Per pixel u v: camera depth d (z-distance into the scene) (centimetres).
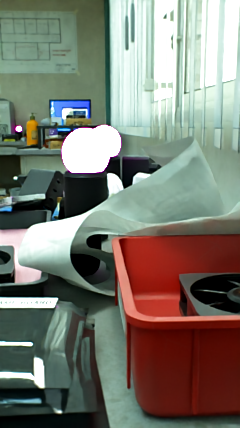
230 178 114.1
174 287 39.8
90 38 500.0
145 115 195.1
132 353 25.0
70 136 58.6
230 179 114.2
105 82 459.6
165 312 36.8
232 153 112.4
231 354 23.3
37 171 71.5
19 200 62.2
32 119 337.8
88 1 493.4
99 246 47.4
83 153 57.3
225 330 23.0
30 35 494.1
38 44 496.2
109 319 36.6
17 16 489.8
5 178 505.3
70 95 508.5
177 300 39.3
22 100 505.2
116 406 25.4
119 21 279.1
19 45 494.7
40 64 499.8
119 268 30.7
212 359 23.3
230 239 39.6
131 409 25.1
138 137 271.5
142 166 88.1
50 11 491.6
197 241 39.4
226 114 122.4
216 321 22.6
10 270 38.0
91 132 58.3
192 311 32.9
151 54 185.7
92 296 41.5
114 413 24.8
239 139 82.4
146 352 23.3
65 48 499.2
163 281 39.7
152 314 36.4
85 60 503.5
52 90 506.0
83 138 57.5
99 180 58.8
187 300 34.3
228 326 22.6
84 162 57.6
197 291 36.6
